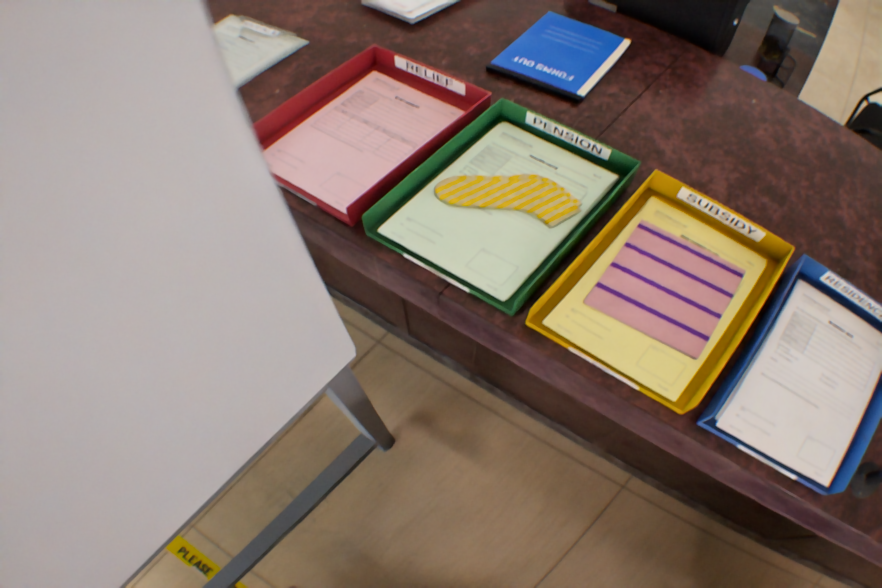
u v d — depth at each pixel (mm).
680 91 1054
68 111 220
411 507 1499
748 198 935
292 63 1083
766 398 751
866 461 716
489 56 1088
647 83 1061
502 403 1636
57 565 436
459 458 1563
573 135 931
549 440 1586
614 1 1210
